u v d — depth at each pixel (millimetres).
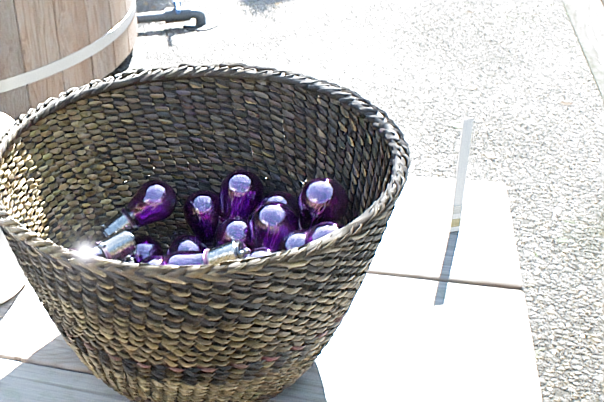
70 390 459
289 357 380
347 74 2737
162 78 505
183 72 502
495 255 508
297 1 3407
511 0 3094
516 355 435
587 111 2313
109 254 452
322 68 2806
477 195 566
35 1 2544
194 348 365
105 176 514
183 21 3309
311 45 2990
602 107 2320
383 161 411
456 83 2572
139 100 510
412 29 2987
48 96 2696
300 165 479
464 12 3057
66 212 500
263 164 499
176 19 3298
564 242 1834
